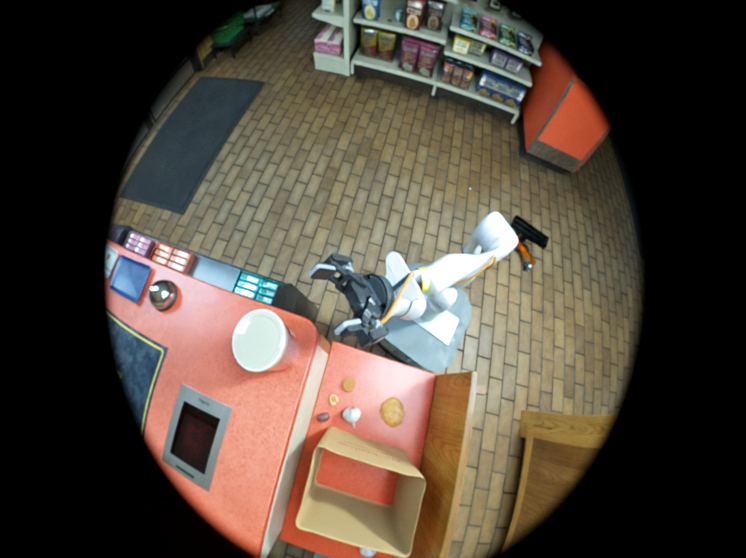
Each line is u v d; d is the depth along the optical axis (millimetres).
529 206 2020
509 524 1234
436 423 782
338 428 831
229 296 652
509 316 1675
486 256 610
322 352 766
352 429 833
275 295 793
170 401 548
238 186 1856
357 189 1925
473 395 607
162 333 601
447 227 1874
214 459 518
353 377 891
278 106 2187
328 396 863
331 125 2140
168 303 609
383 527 608
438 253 1793
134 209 1727
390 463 609
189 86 2268
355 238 1781
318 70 2415
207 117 2089
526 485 1157
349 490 767
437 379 892
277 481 532
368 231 1808
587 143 1796
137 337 587
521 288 1754
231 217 1761
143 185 1799
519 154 2227
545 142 1960
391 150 2090
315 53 2287
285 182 1897
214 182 1855
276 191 1864
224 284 919
